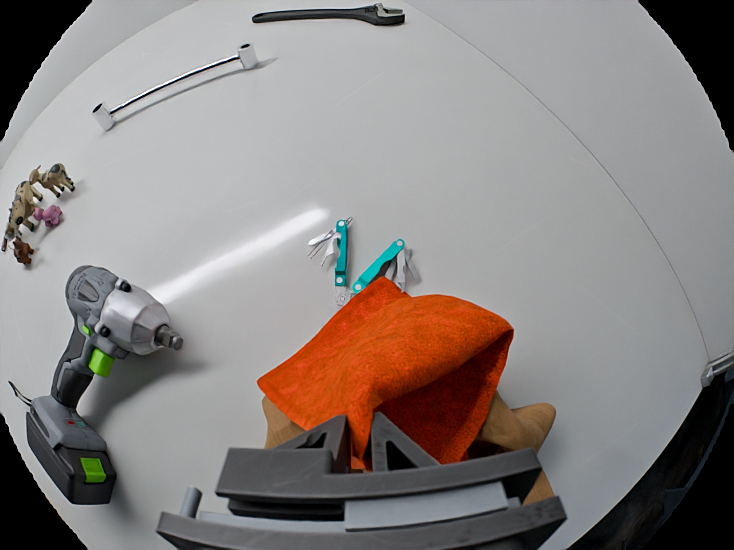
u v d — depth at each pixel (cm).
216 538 5.7
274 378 23.8
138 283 30.8
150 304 25.1
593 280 29.3
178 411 26.0
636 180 30.2
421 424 19.7
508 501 6.9
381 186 33.7
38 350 27.9
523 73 38.6
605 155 33.3
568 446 23.7
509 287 29.4
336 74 41.3
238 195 34.1
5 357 27.1
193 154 36.9
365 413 12.3
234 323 29.0
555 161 34.8
